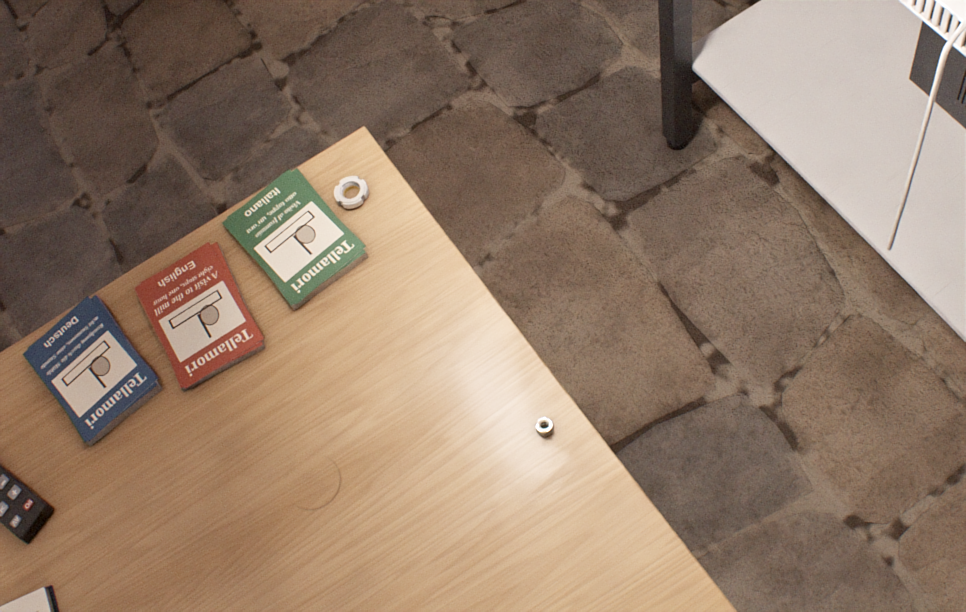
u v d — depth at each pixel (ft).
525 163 7.178
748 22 6.590
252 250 4.049
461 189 7.133
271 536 3.471
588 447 3.502
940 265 5.529
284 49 8.034
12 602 3.392
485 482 3.484
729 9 7.686
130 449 3.705
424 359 3.755
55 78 8.237
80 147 7.806
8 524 3.533
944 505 5.581
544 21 7.829
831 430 5.913
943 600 5.305
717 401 6.113
